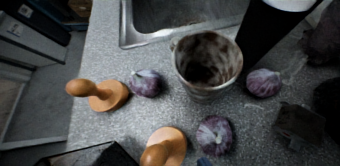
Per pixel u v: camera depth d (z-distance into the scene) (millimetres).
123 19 253
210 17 503
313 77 188
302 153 145
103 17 263
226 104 173
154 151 97
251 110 169
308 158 143
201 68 179
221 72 155
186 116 167
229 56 116
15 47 1020
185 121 165
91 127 164
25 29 1052
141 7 349
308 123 131
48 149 958
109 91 164
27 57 1145
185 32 232
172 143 139
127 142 155
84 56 217
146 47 223
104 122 167
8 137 1004
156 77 162
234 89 183
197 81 183
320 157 143
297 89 181
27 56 1135
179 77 87
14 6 1016
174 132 144
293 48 214
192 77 186
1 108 1114
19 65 1170
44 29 1208
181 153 134
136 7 303
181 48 109
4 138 1001
